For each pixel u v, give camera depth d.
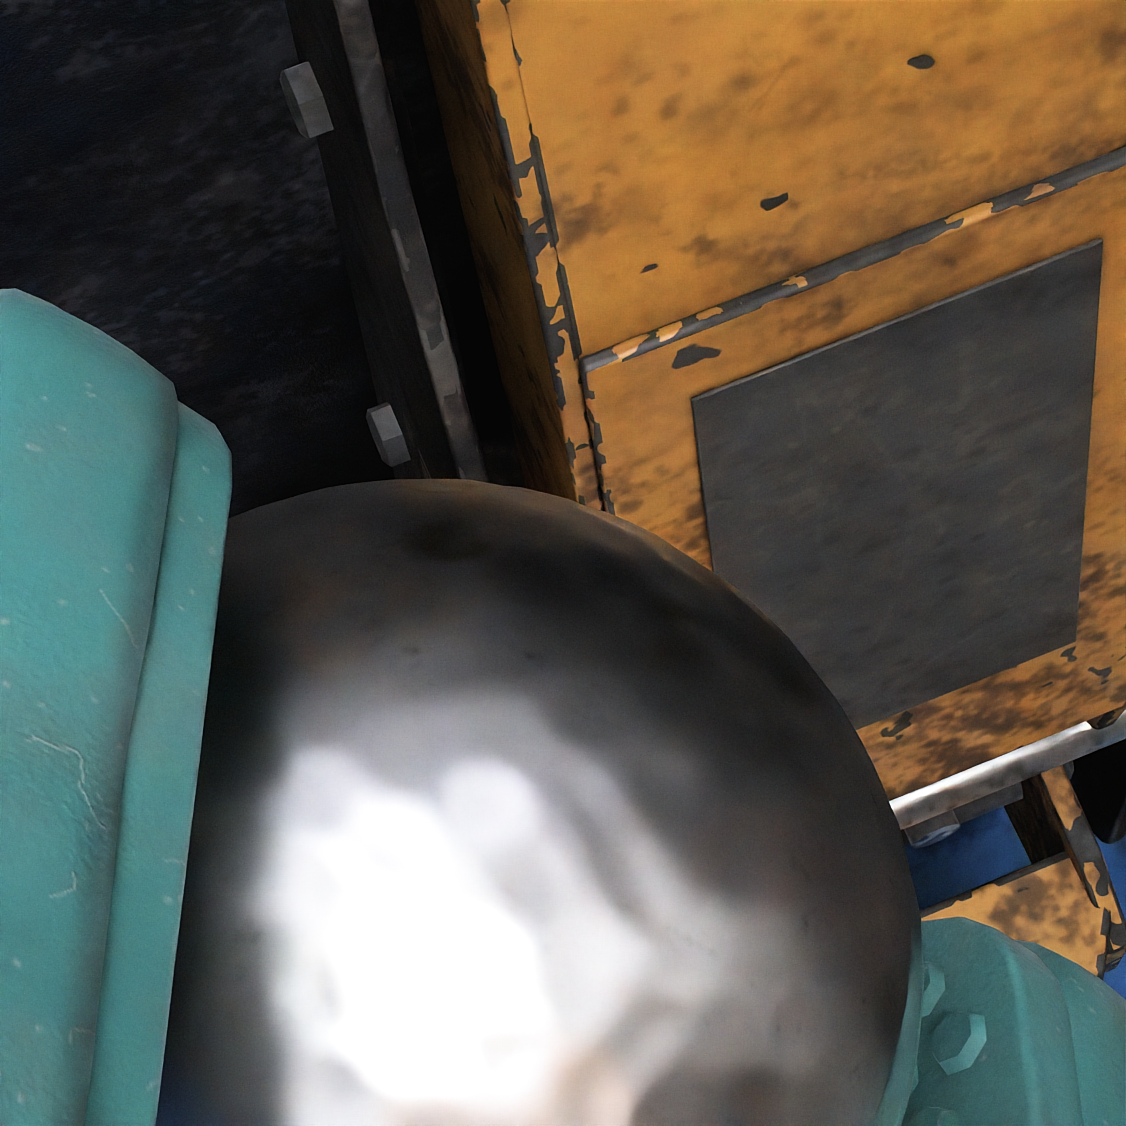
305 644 0.128
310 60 0.631
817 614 0.727
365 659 0.127
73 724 0.112
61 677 0.113
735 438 0.654
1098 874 0.962
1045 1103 0.143
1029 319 0.659
